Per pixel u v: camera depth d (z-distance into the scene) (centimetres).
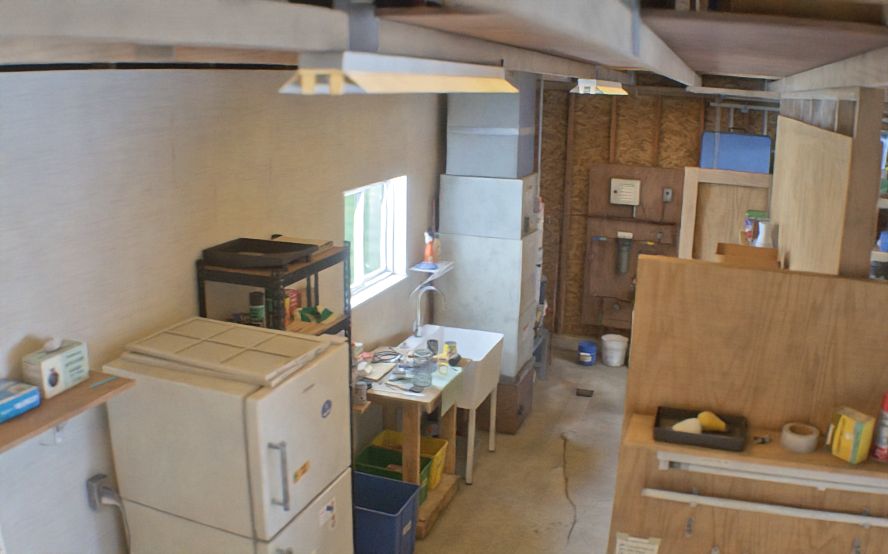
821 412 215.9
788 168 387.2
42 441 237.1
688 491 236.4
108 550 270.6
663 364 230.5
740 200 505.1
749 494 229.3
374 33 176.8
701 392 228.1
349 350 363.1
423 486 450.5
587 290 736.9
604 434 578.7
